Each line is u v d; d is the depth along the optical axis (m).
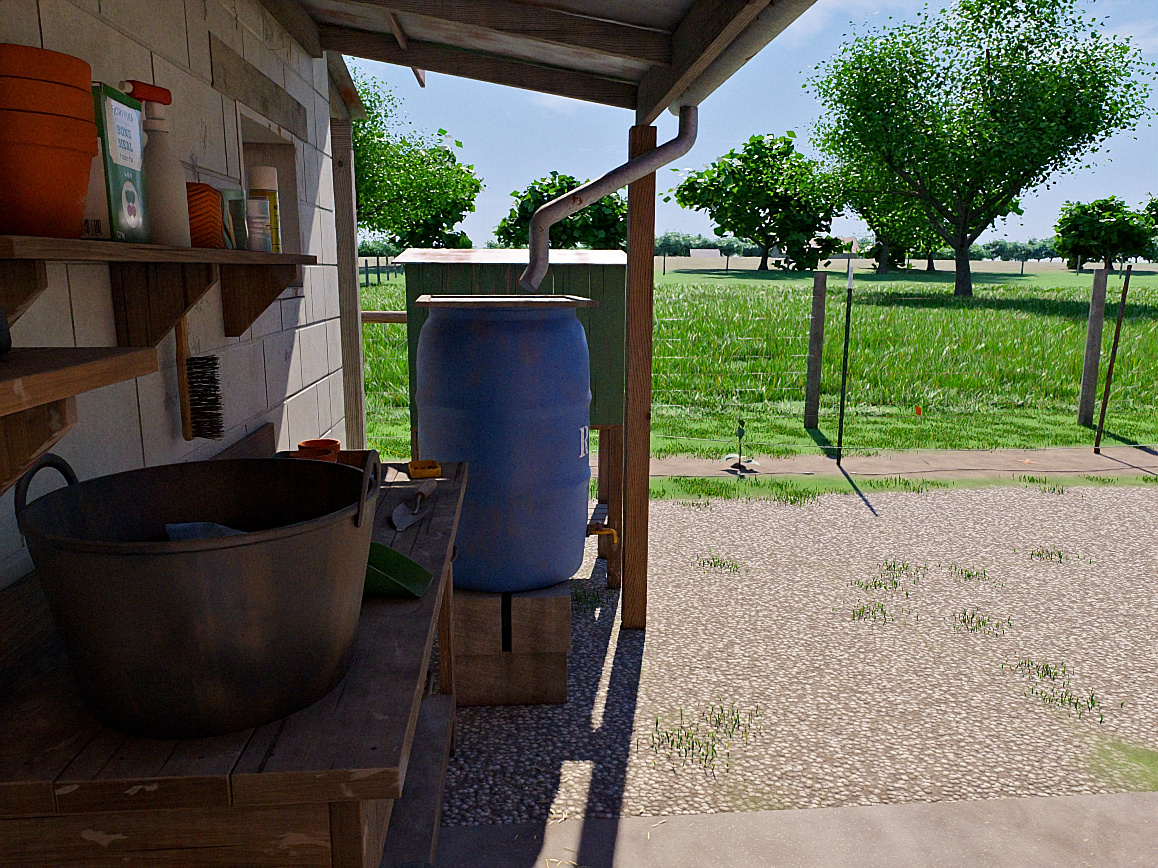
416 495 1.926
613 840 2.091
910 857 2.037
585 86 2.969
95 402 1.376
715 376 10.546
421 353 2.642
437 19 2.289
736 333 14.976
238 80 2.106
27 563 1.178
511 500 2.581
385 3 2.259
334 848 0.979
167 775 0.912
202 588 0.913
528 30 2.303
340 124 4.068
